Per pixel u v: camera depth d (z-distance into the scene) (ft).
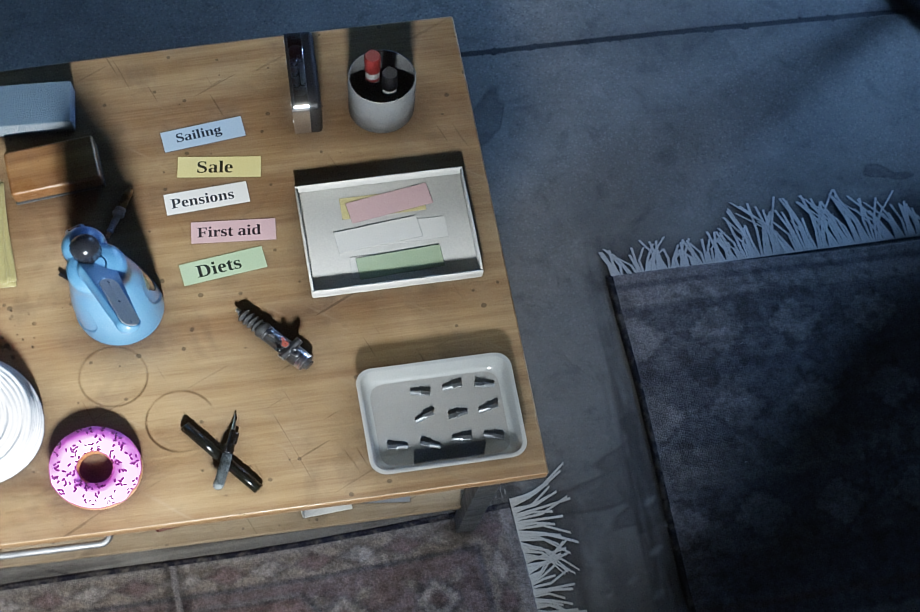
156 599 7.820
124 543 7.273
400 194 5.932
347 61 6.129
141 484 5.539
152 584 7.844
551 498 8.107
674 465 8.183
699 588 7.975
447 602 7.891
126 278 5.249
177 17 8.923
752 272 8.563
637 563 8.015
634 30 9.038
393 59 5.867
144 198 5.898
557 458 8.179
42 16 8.888
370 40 6.165
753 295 8.519
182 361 5.696
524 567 7.966
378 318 5.787
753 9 9.129
